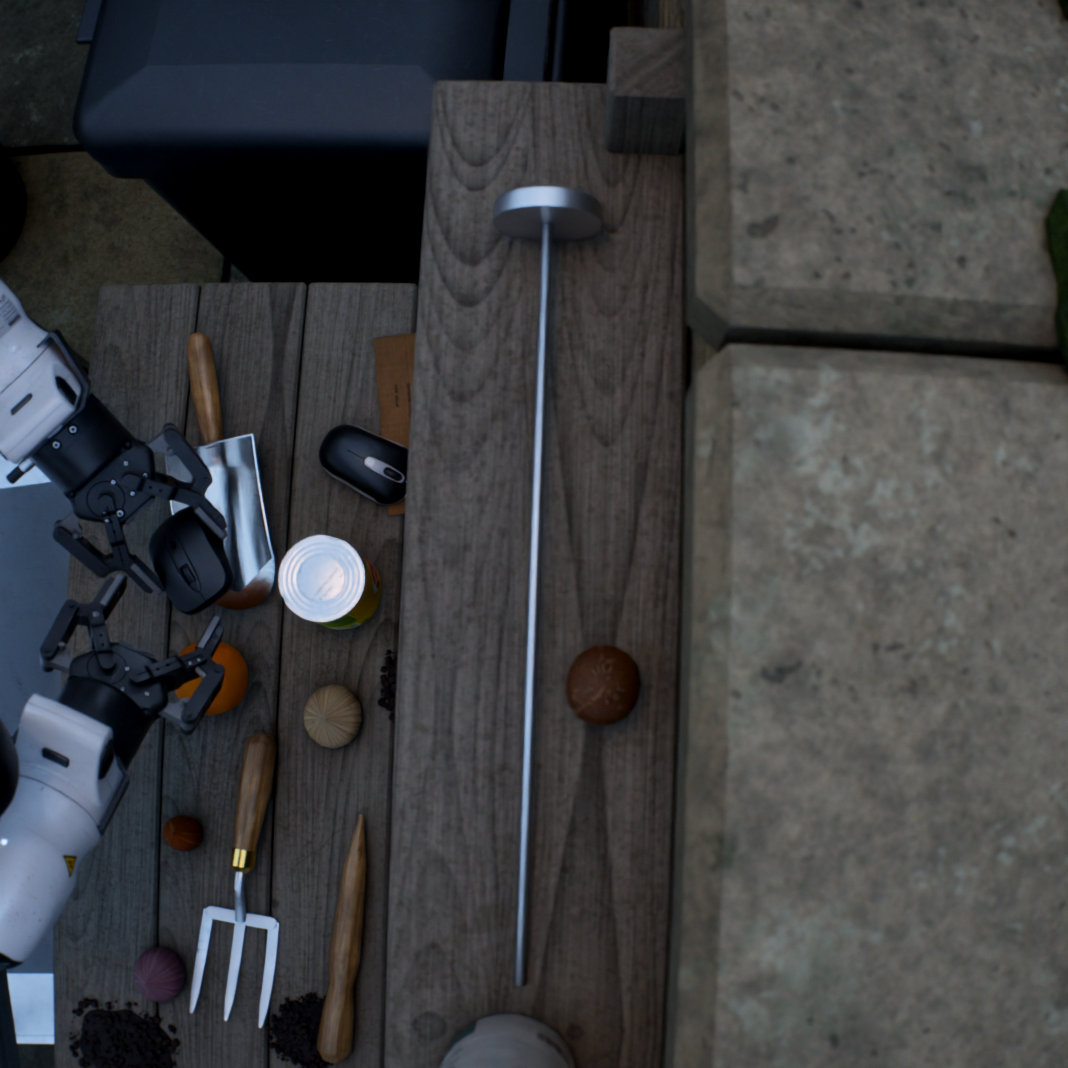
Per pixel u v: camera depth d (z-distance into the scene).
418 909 0.679
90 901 1.070
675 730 0.693
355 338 1.143
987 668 0.459
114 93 1.166
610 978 0.672
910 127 0.492
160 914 1.068
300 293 1.151
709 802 0.459
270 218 1.427
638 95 0.667
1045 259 0.482
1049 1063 0.435
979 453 0.471
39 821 0.764
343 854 1.074
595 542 0.708
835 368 0.479
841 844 0.450
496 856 0.683
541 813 0.686
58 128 2.109
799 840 0.451
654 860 0.681
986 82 0.495
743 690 0.459
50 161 2.099
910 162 0.489
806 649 0.461
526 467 0.715
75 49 2.135
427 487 0.714
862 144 0.491
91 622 0.907
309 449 1.128
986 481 0.470
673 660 0.698
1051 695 0.457
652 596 0.703
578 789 0.688
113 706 0.843
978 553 0.465
